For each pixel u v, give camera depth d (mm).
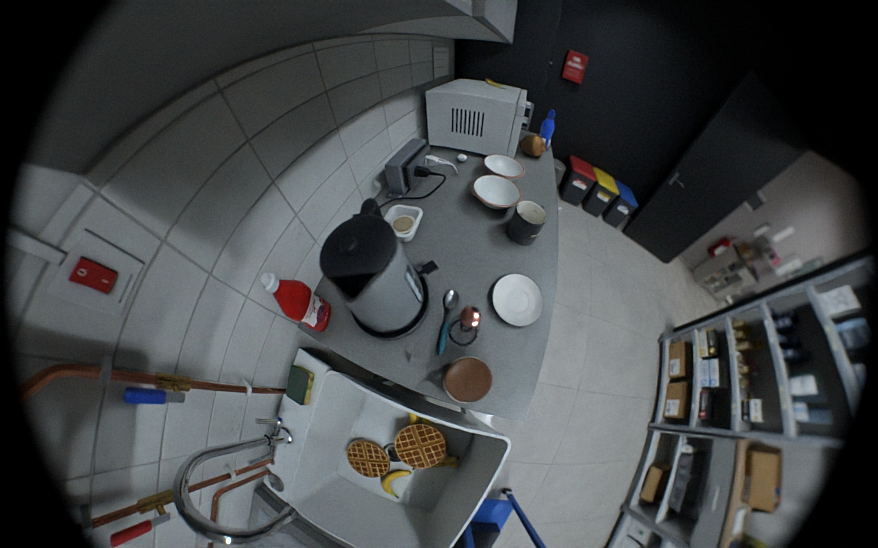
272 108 165
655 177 1099
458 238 532
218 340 203
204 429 131
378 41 238
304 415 372
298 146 269
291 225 346
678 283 1398
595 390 1071
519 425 1036
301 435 344
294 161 281
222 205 169
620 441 822
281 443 293
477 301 460
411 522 354
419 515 405
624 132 983
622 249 1601
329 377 438
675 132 583
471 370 329
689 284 1379
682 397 613
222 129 108
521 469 879
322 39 139
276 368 376
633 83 537
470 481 390
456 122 598
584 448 874
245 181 195
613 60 482
